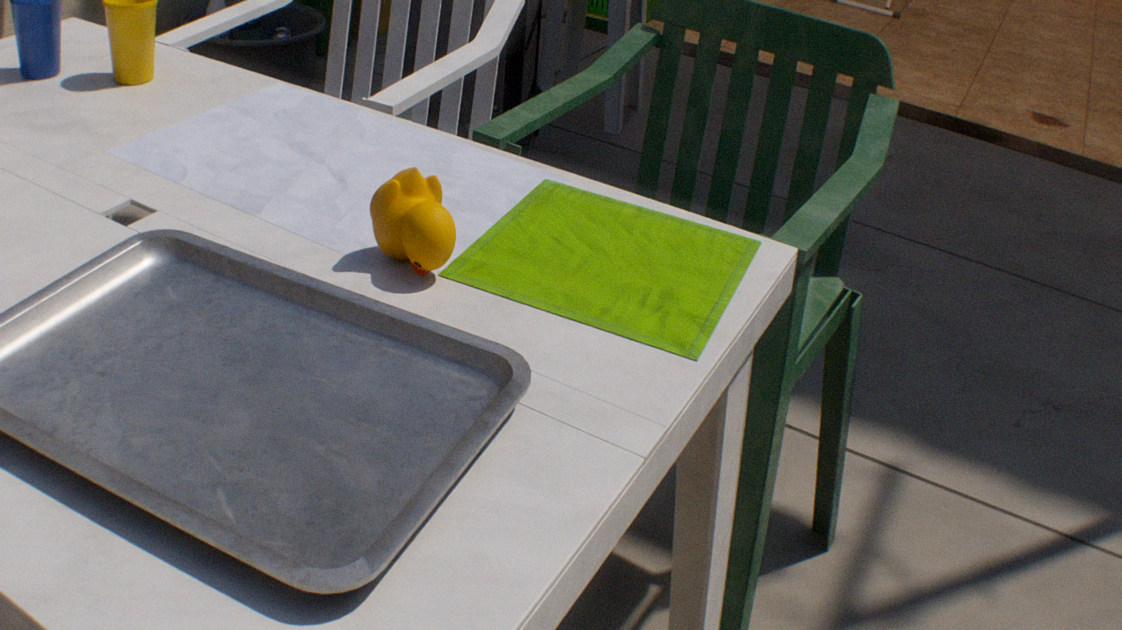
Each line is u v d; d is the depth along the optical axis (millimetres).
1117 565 1909
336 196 1162
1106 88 4836
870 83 1675
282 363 874
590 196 1213
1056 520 2022
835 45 1697
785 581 1842
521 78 2896
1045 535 1980
